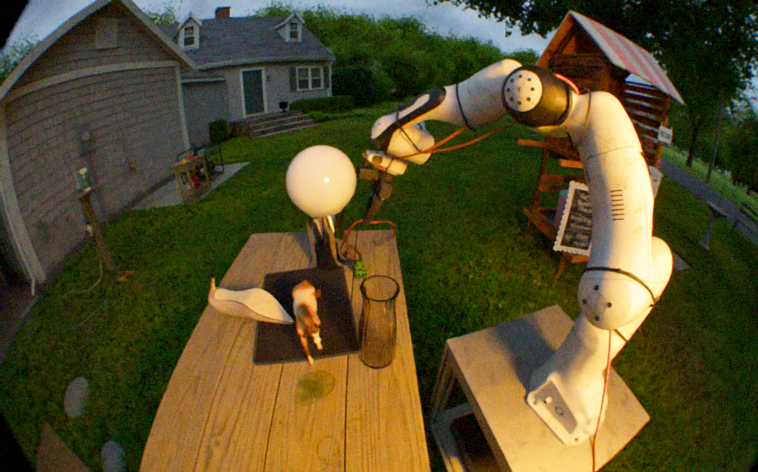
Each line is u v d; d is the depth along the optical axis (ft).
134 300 4.961
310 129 28.399
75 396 1.901
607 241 0.945
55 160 4.509
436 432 2.704
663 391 2.668
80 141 5.881
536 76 1.025
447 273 6.379
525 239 7.853
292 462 1.074
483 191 11.069
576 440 1.132
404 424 1.346
